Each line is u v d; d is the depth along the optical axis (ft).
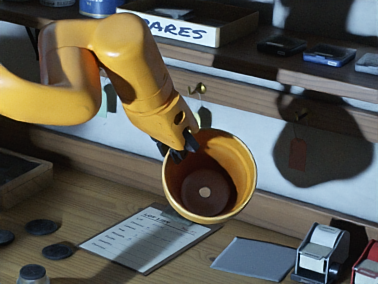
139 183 6.330
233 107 5.732
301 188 5.726
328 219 5.604
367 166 5.433
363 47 5.129
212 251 5.596
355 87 4.552
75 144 6.540
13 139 6.863
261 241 5.721
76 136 6.611
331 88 4.624
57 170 6.606
